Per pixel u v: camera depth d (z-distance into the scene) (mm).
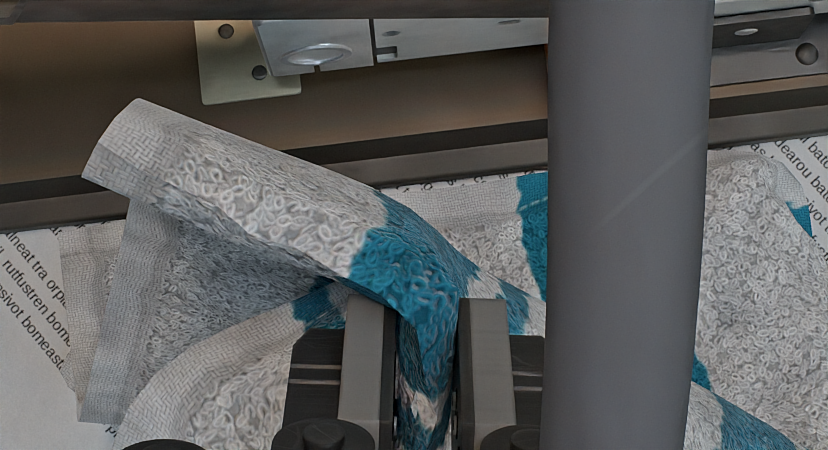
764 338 438
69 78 461
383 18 392
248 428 276
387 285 248
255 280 355
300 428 224
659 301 64
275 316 289
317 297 291
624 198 62
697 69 61
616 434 67
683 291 65
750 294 439
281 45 411
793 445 364
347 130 456
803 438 426
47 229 467
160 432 285
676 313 65
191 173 249
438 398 251
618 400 66
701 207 65
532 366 250
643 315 64
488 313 254
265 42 407
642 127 61
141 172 247
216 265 354
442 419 257
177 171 248
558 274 65
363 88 458
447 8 390
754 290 439
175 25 462
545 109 455
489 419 229
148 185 249
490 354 244
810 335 437
